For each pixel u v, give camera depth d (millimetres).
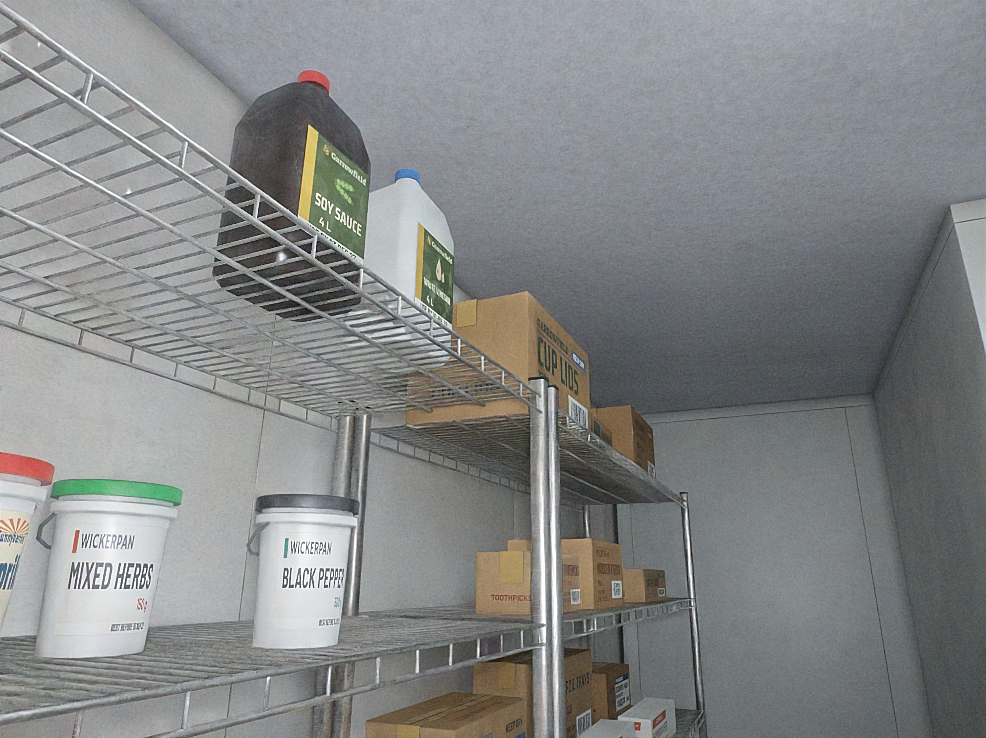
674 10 1025
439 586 1683
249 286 730
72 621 552
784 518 3110
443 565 1715
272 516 670
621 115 1259
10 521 464
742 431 3303
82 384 873
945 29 1055
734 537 3176
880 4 1010
